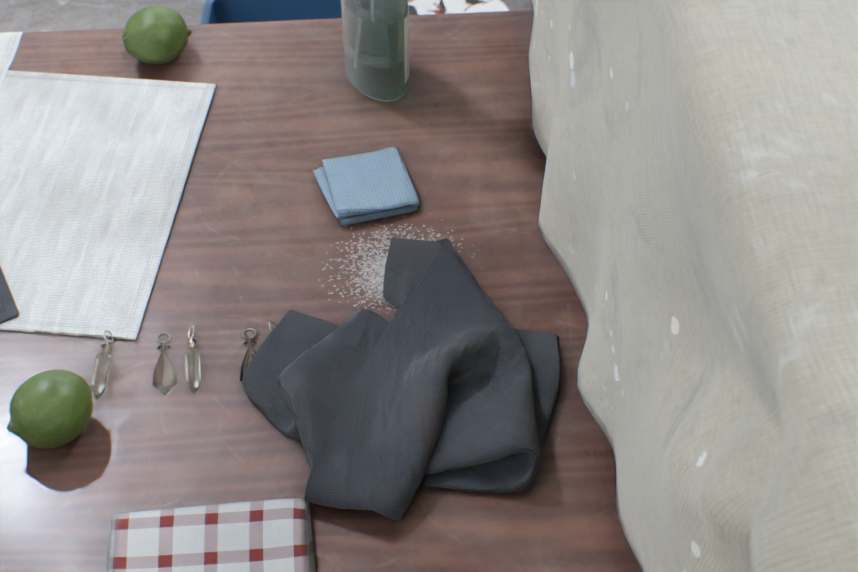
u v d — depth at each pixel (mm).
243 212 1373
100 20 2829
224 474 1162
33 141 1438
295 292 1301
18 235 1346
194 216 1369
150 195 1383
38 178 1400
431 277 1288
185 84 1500
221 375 1233
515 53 1543
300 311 1285
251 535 1111
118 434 1190
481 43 1555
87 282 1304
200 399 1215
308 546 1102
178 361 1244
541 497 1147
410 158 1426
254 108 1479
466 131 1455
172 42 1494
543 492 1150
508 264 1325
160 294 1299
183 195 1389
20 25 2819
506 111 1476
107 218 1361
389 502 1116
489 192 1392
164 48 1493
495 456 1137
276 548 1103
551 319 1278
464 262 1327
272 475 1161
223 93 1496
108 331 1257
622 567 1102
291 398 1181
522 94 1495
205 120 1466
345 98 1490
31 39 1559
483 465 1164
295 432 1178
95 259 1324
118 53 1542
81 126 1454
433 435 1155
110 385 1226
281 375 1199
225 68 1525
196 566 1093
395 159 1407
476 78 1513
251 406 1210
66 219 1360
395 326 1257
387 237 1349
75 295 1293
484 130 1456
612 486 1154
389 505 1115
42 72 1519
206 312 1284
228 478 1159
